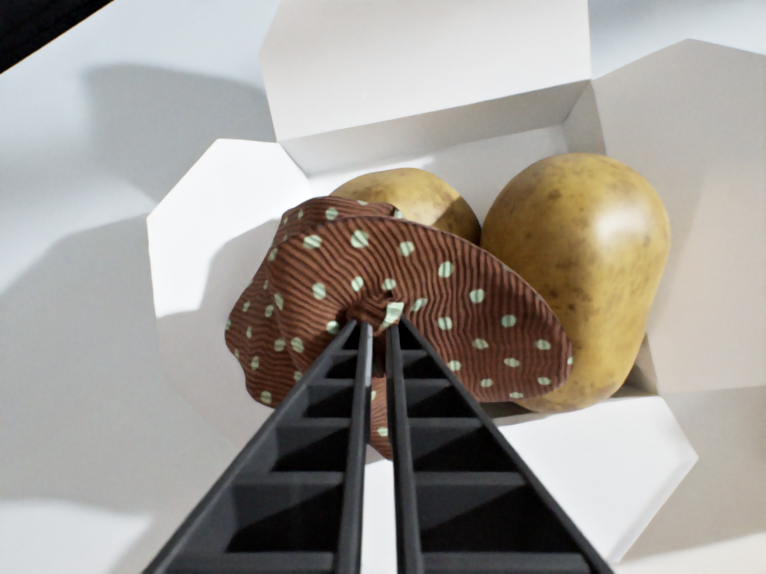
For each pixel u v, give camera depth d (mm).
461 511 77
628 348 170
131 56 274
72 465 251
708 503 217
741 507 216
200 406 191
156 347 253
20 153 274
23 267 267
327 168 252
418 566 60
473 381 165
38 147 274
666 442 177
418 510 77
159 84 270
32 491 252
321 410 107
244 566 61
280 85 214
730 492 217
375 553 171
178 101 267
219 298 200
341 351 121
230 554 62
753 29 238
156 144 266
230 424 194
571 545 65
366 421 113
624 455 177
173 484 244
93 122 272
